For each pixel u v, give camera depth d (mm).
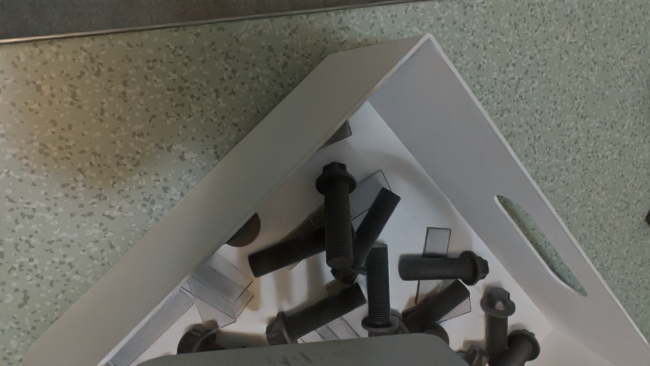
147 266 217
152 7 914
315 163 303
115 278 244
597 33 369
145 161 270
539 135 368
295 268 312
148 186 273
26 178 251
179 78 268
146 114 265
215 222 194
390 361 104
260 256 286
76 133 255
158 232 255
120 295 212
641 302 450
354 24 298
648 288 450
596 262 418
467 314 372
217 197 222
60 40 245
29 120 246
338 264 262
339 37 296
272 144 225
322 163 304
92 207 265
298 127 215
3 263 254
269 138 238
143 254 241
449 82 203
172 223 248
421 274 325
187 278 170
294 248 287
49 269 263
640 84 396
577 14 359
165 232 243
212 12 954
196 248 186
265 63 283
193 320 294
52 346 229
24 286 260
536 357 374
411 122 277
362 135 311
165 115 269
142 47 258
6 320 260
